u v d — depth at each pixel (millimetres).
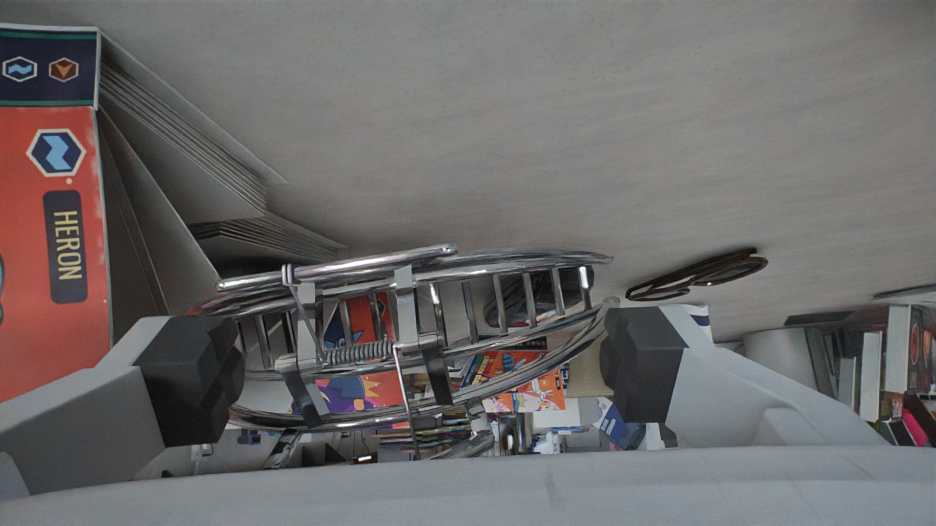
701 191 252
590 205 261
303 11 129
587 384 670
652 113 182
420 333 90
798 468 61
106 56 141
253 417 104
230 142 183
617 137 196
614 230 301
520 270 121
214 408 94
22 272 128
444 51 145
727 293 502
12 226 129
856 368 623
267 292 98
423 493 55
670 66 157
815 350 773
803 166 232
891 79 174
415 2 127
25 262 128
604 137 195
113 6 127
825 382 765
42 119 129
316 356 91
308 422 97
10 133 129
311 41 139
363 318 328
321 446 3834
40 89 131
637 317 104
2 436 73
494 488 56
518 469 59
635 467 60
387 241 297
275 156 196
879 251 381
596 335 115
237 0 125
